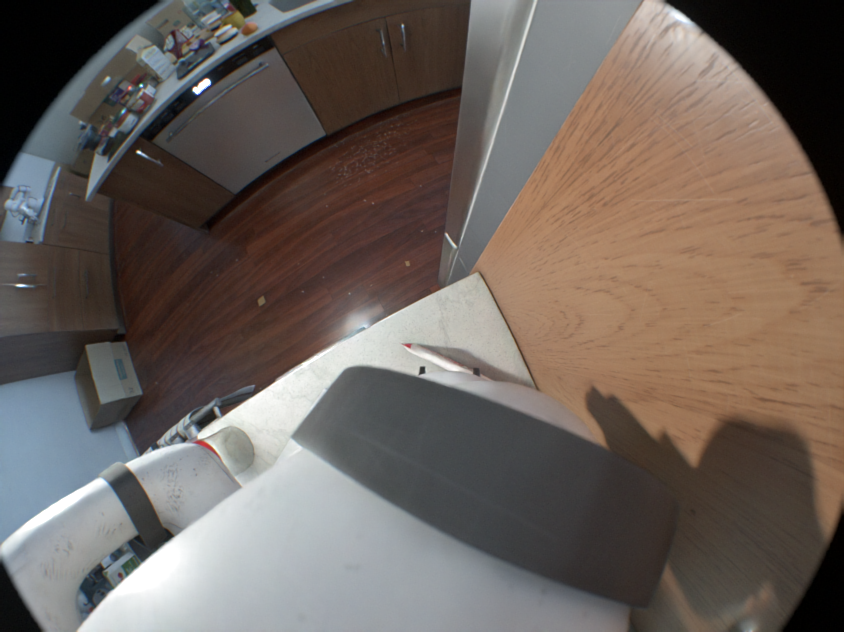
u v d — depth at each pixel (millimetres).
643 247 93
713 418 82
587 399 242
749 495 55
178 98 394
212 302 1357
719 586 64
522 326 340
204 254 1324
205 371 1410
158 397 1467
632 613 241
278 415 437
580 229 133
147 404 1485
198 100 470
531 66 88
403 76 847
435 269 1272
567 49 57
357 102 943
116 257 1368
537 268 218
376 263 1284
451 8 417
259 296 1336
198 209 1067
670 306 93
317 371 423
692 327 83
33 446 543
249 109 678
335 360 419
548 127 125
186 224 1100
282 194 1259
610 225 107
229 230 1299
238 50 342
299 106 812
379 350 414
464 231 483
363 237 1271
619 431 197
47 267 598
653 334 115
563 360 262
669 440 127
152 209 815
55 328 711
